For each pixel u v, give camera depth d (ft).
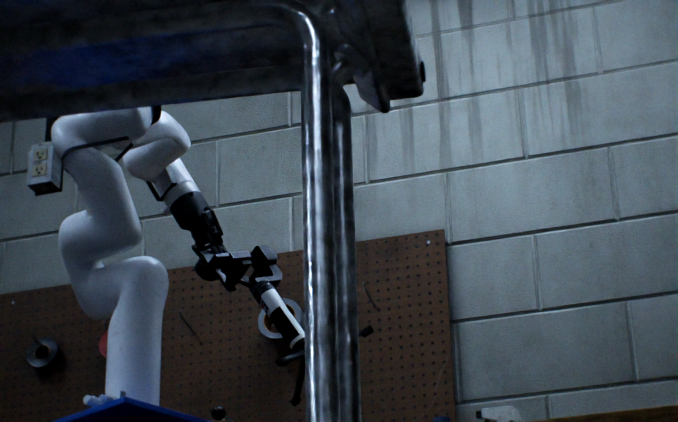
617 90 11.925
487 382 11.231
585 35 12.220
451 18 12.671
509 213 11.755
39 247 12.937
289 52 4.702
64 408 12.103
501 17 12.528
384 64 4.572
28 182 10.852
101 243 8.662
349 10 4.236
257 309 11.962
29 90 4.873
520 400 11.094
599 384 10.971
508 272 11.552
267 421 11.531
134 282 8.595
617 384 10.941
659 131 11.671
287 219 12.322
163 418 8.205
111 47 4.648
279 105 12.817
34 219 13.075
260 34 4.603
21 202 13.193
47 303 12.571
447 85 12.409
